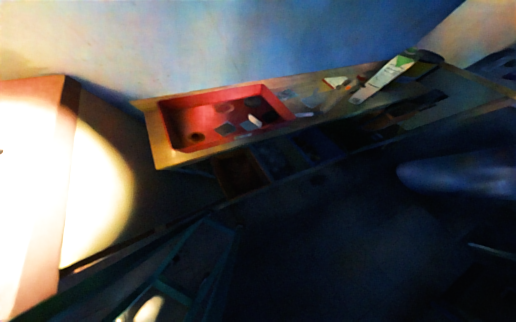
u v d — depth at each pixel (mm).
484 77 492
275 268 761
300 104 477
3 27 188
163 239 399
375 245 856
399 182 1110
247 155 1038
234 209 911
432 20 487
